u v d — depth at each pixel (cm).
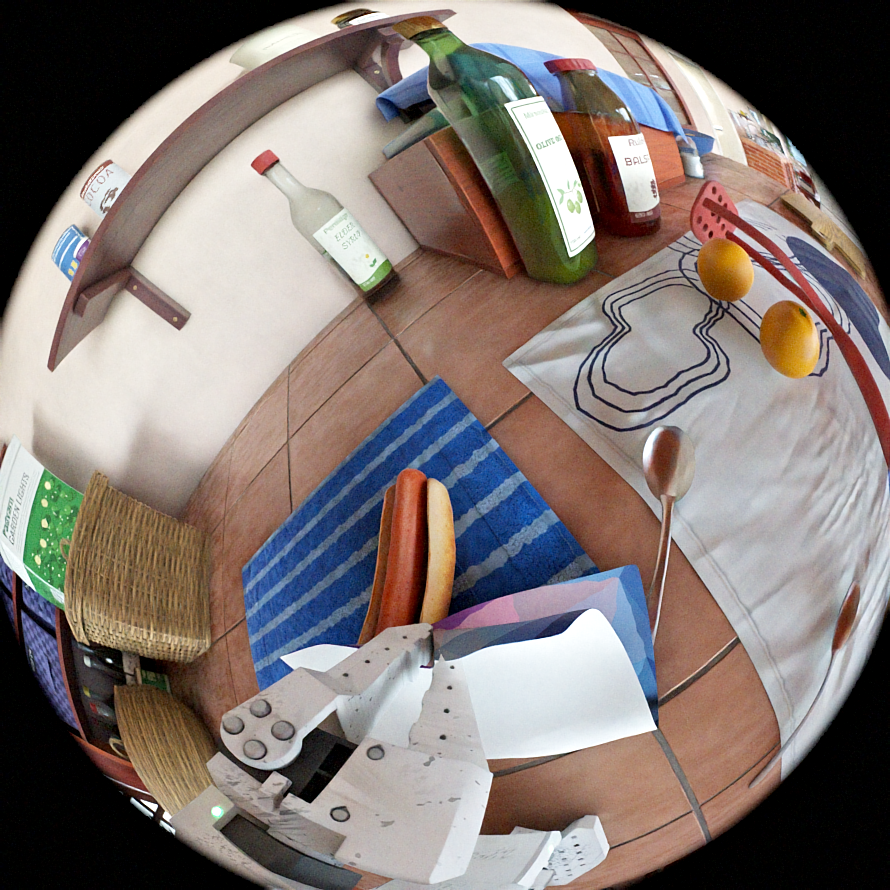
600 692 8.7
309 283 43.3
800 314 6.4
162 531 31.6
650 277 18.5
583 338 19.5
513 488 17.2
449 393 23.5
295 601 22.4
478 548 16.7
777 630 6.2
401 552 15.0
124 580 21.0
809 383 8.6
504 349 23.2
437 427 22.5
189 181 18.6
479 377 23.2
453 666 8.7
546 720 9.2
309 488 28.8
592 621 9.2
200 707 24.7
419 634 10.4
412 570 14.7
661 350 15.9
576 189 15.6
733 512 10.3
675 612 10.2
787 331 7.5
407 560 14.8
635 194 16.4
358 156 30.1
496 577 15.4
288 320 46.2
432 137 14.5
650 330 16.8
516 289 26.1
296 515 27.4
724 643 8.0
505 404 20.7
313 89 15.9
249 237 32.6
